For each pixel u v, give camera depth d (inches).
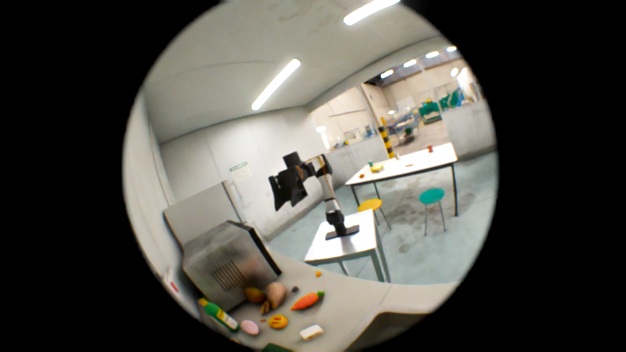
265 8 33.69
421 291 11.53
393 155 221.71
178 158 93.16
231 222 35.33
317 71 108.75
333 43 74.89
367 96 208.99
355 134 335.27
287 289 22.48
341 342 9.31
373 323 11.45
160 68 30.08
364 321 11.56
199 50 38.20
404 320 10.28
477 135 77.19
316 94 165.48
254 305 19.56
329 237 33.69
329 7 41.93
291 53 72.98
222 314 13.16
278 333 12.70
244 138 133.10
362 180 86.40
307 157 175.54
